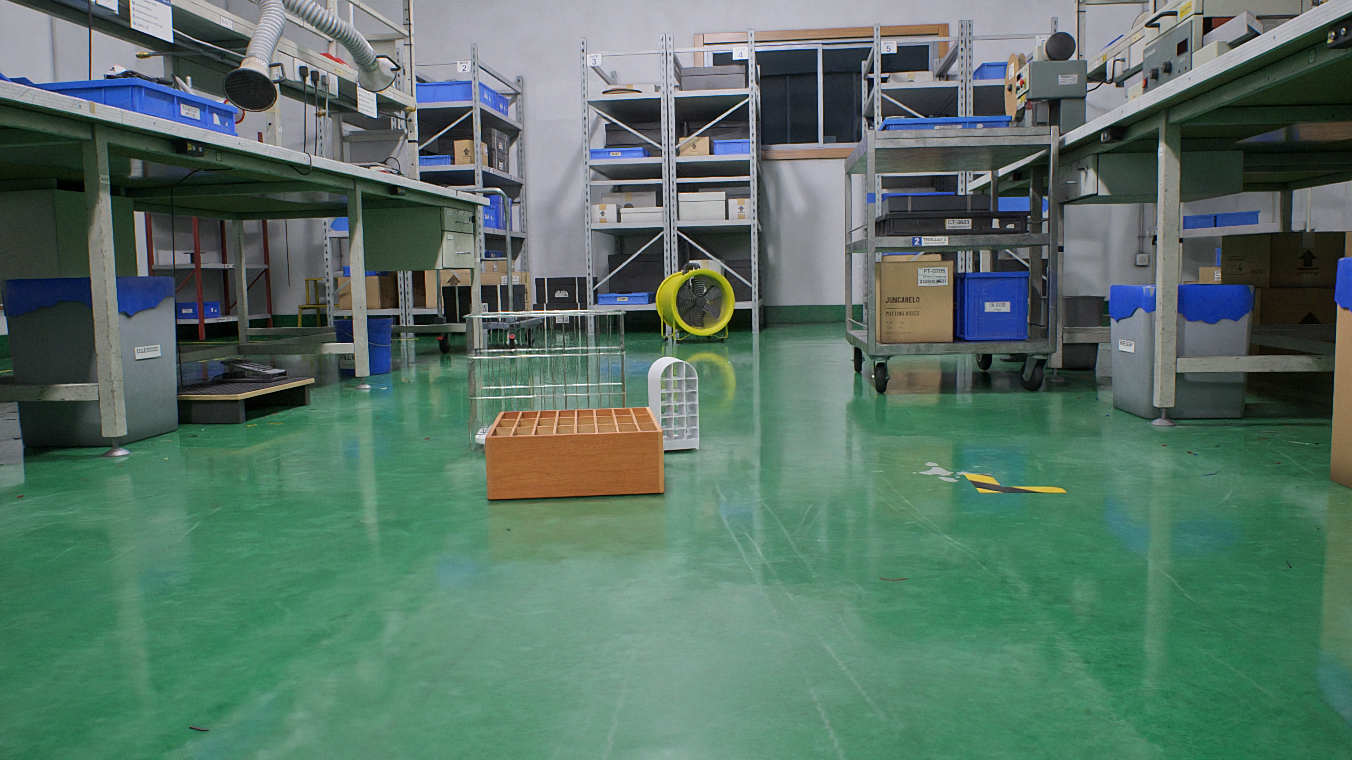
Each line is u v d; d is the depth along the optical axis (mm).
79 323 2426
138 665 1025
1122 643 1033
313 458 2244
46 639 1104
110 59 6382
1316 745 796
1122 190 2963
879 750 815
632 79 7902
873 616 1137
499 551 1445
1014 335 3187
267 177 3509
